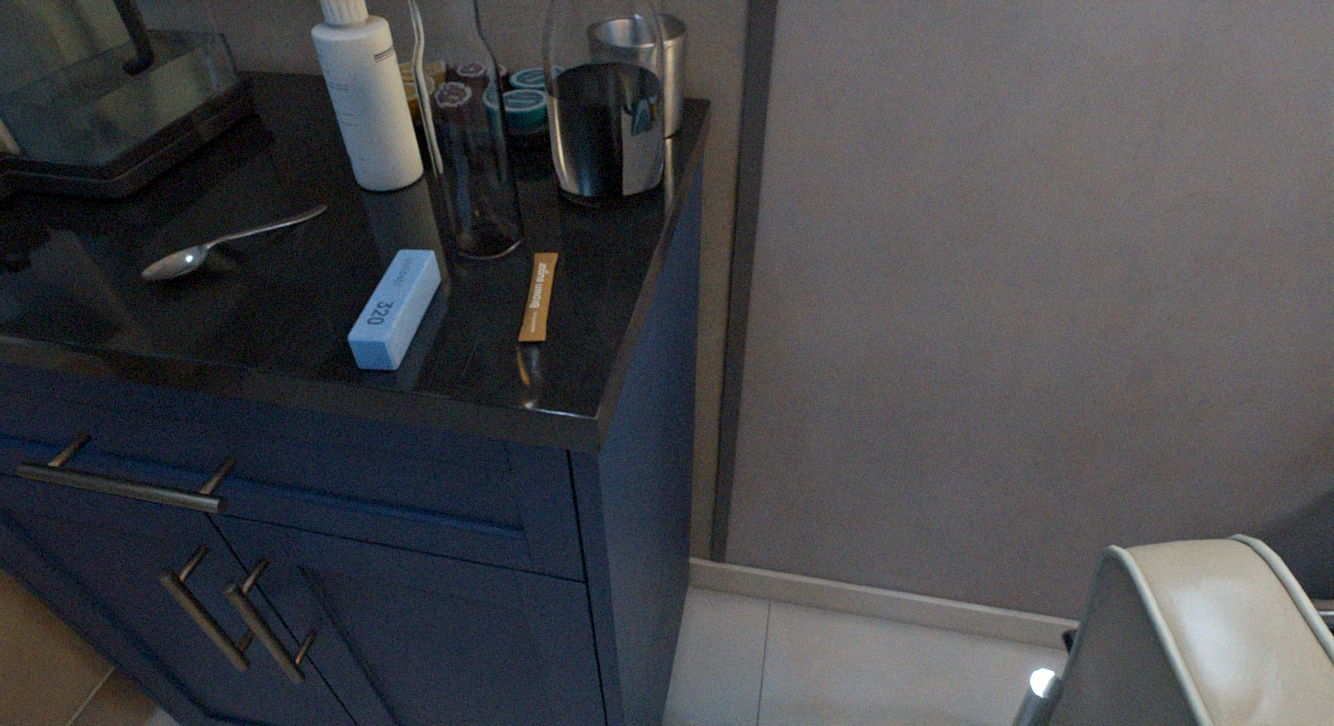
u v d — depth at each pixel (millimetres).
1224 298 758
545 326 451
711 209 816
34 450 587
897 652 1226
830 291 855
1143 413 877
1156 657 383
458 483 499
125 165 577
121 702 1183
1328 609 561
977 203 746
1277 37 597
